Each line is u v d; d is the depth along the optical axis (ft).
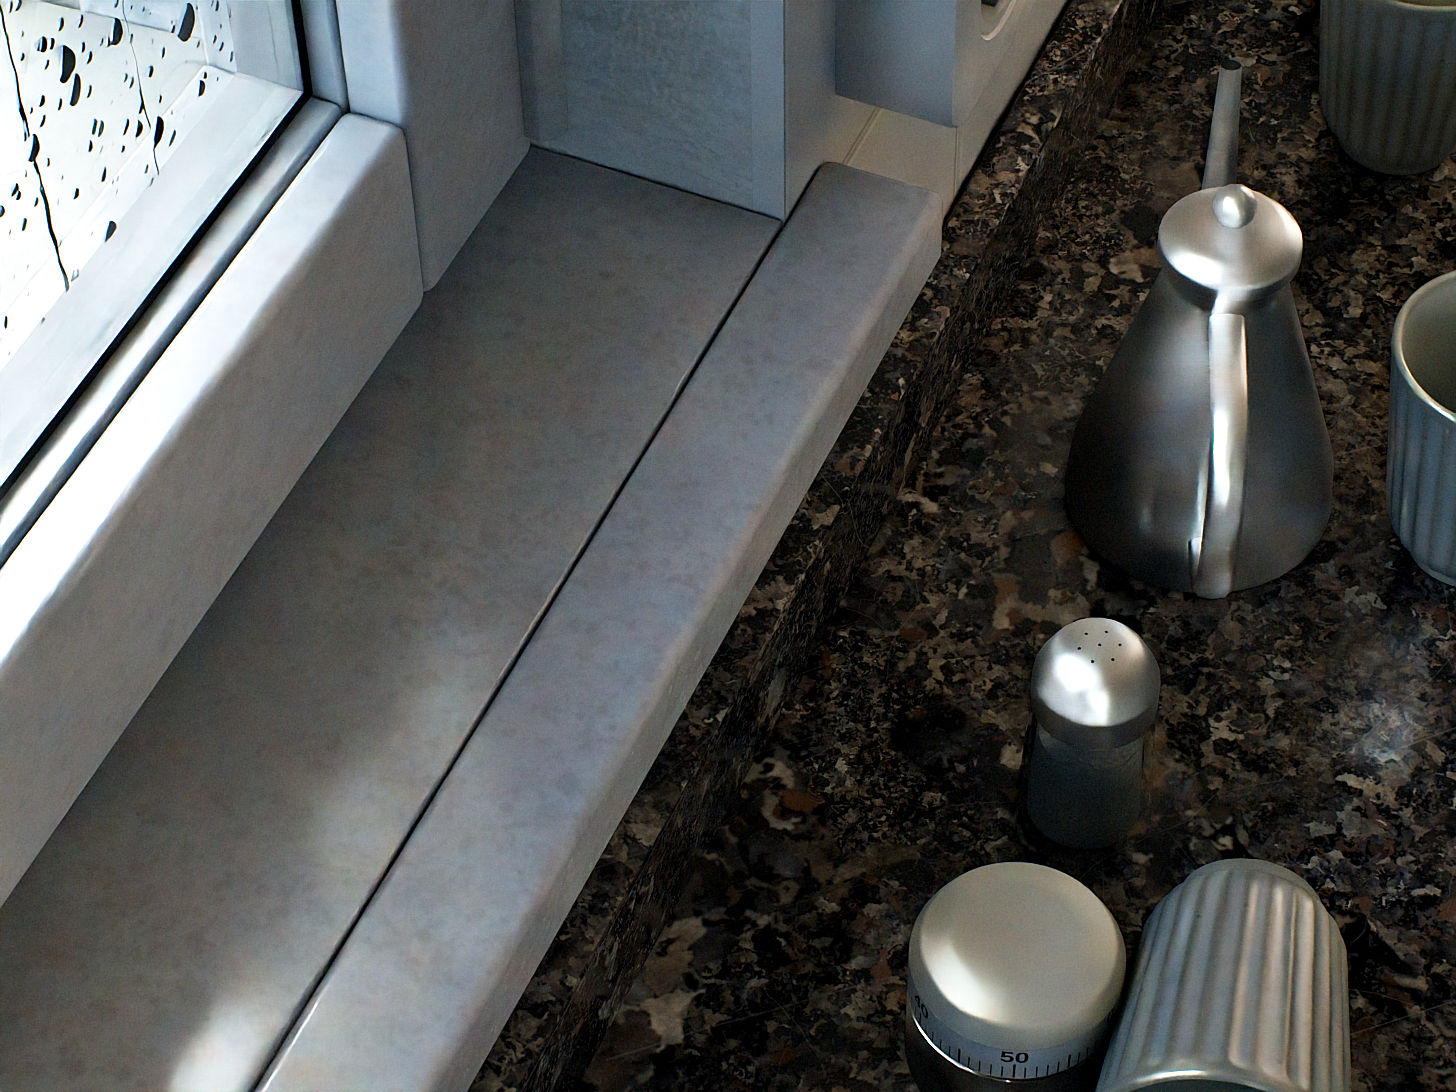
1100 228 4.142
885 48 3.325
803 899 3.512
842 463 3.680
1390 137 4.112
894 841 3.558
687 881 3.515
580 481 3.143
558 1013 3.236
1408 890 3.511
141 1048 2.754
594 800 2.914
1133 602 3.763
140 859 2.874
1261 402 3.625
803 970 3.456
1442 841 3.550
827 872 3.534
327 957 2.809
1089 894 3.280
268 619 3.041
